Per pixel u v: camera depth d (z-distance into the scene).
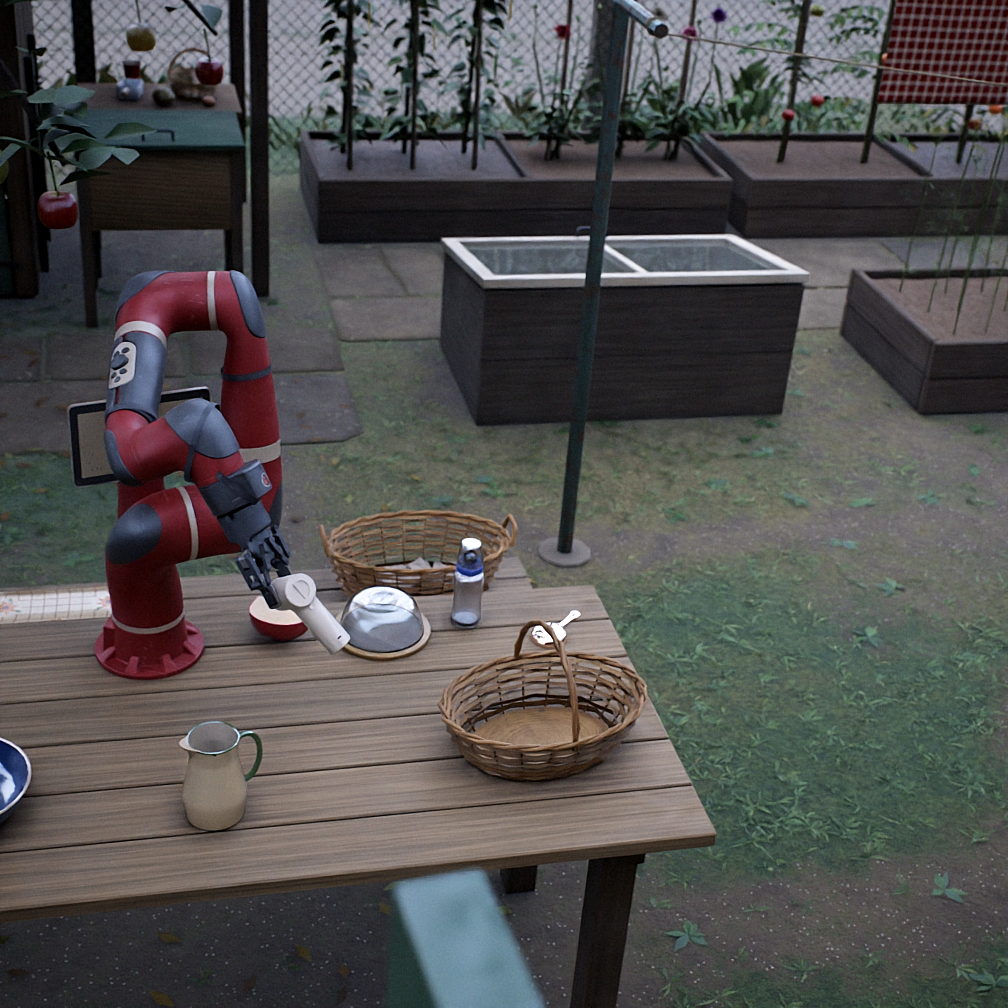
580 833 2.638
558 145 7.566
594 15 7.746
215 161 5.863
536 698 2.961
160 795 2.645
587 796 2.723
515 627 3.165
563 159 7.579
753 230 7.535
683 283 5.476
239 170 5.901
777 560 4.919
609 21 7.721
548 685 2.923
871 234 7.695
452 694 2.953
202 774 2.526
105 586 3.720
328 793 2.681
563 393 5.595
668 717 4.161
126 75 6.417
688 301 5.521
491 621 3.178
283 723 2.839
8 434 5.277
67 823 2.569
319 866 2.524
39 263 6.452
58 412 5.443
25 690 2.869
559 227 7.296
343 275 6.756
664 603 4.647
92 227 5.884
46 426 5.346
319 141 7.535
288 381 5.791
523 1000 0.646
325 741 2.803
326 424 5.506
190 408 2.371
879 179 7.553
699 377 5.691
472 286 5.523
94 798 2.627
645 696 2.808
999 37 4.606
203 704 2.871
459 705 2.815
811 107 9.333
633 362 5.596
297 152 8.168
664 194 7.333
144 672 2.926
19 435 5.276
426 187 7.049
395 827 2.618
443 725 2.868
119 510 2.834
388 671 3.002
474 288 5.492
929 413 5.935
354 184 6.965
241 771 2.572
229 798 2.552
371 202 7.026
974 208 7.755
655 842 2.641
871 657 4.482
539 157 7.572
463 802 2.685
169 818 2.597
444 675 3.004
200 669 2.964
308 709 2.881
